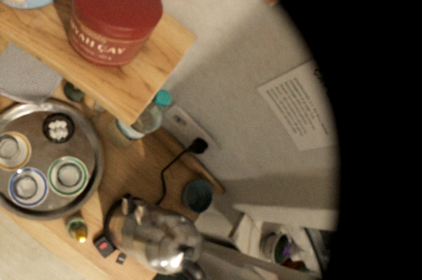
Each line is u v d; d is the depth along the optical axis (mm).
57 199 750
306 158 296
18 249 1599
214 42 306
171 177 755
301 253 627
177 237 407
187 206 697
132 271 745
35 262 1596
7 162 743
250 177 524
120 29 223
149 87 318
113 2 222
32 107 751
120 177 755
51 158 754
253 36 230
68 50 320
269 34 202
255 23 208
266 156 411
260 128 370
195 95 468
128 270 745
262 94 301
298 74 202
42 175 734
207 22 281
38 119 758
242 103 366
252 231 680
